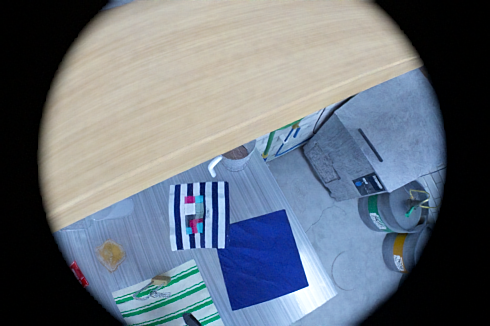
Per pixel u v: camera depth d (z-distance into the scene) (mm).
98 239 455
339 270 1235
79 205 62
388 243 1242
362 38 93
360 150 901
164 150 66
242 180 529
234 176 532
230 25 91
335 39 91
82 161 63
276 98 75
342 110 906
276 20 94
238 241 473
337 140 1037
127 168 63
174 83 76
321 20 97
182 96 74
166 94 74
